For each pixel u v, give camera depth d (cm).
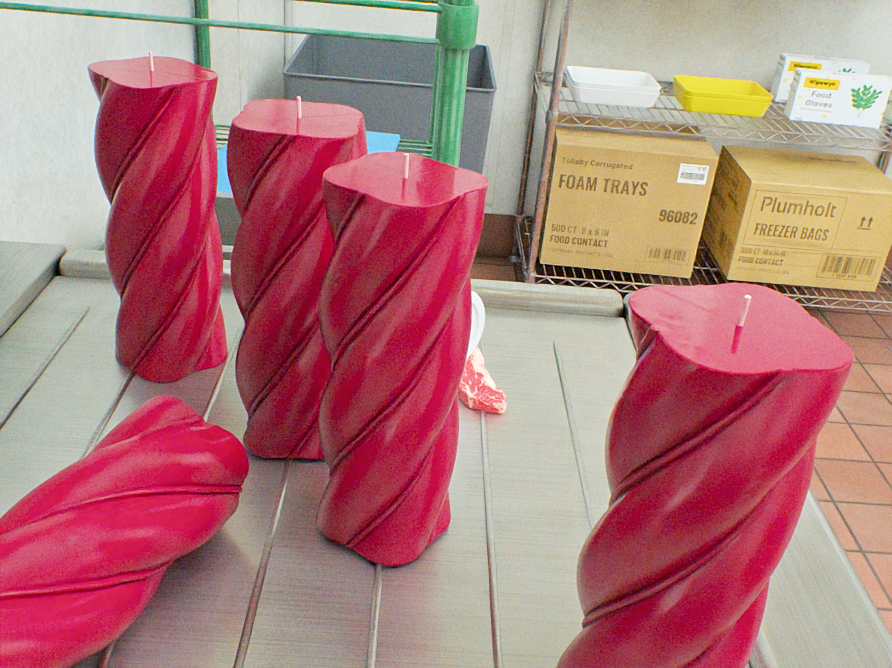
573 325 73.1
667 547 31.6
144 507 40.7
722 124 278.4
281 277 49.0
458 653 43.1
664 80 272.0
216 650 42.1
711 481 29.9
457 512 52.0
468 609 45.6
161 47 145.0
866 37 265.6
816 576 47.7
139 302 58.3
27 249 74.0
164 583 45.4
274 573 46.6
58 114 106.4
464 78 78.2
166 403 46.1
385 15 263.3
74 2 108.7
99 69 53.8
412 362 41.8
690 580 32.7
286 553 48.0
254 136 45.4
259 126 45.8
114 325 67.2
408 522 46.8
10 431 55.2
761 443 29.1
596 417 61.7
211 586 45.5
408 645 43.3
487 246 298.1
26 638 34.1
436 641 43.6
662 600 33.4
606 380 66.1
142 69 54.7
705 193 246.4
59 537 37.3
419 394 43.3
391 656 42.6
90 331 66.2
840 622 44.9
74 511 38.8
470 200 40.2
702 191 246.2
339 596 45.6
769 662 42.8
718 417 29.7
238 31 201.5
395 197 38.6
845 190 246.3
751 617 35.0
